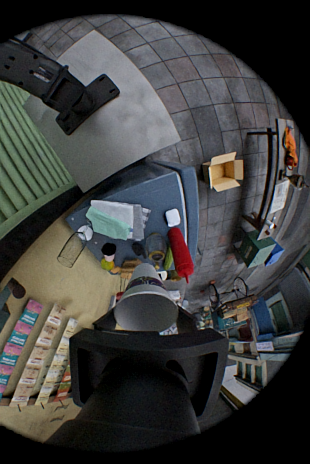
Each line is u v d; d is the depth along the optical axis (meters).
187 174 0.221
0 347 0.117
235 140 0.395
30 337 0.213
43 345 0.219
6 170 0.352
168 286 0.957
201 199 0.987
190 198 0.260
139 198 0.312
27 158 0.454
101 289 0.637
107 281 0.717
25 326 0.204
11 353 0.122
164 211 0.314
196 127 0.532
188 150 0.719
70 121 0.181
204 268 1.717
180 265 0.231
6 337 0.150
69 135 0.215
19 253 0.233
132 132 0.185
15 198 0.395
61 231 0.479
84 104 0.128
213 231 1.171
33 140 0.484
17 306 0.227
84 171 0.284
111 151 0.230
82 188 0.325
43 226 0.315
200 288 2.282
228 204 0.854
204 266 1.684
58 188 0.616
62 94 0.074
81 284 0.507
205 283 2.064
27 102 0.133
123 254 0.513
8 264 0.196
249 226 0.834
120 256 0.530
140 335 0.050
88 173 0.286
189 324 0.055
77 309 0.435
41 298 0.311
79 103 0.119
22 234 0.243
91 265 0.613
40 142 0.543
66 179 0.745
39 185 0.538
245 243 0.822
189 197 0.259
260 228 0.506
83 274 0.539
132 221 0.363
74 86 0.067
